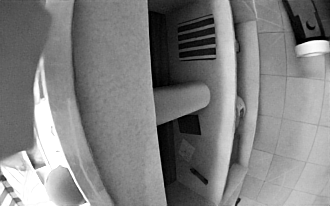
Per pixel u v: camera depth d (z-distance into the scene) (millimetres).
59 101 87
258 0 561
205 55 424
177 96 359
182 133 604
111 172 141
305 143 515
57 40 78
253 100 659
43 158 2914
